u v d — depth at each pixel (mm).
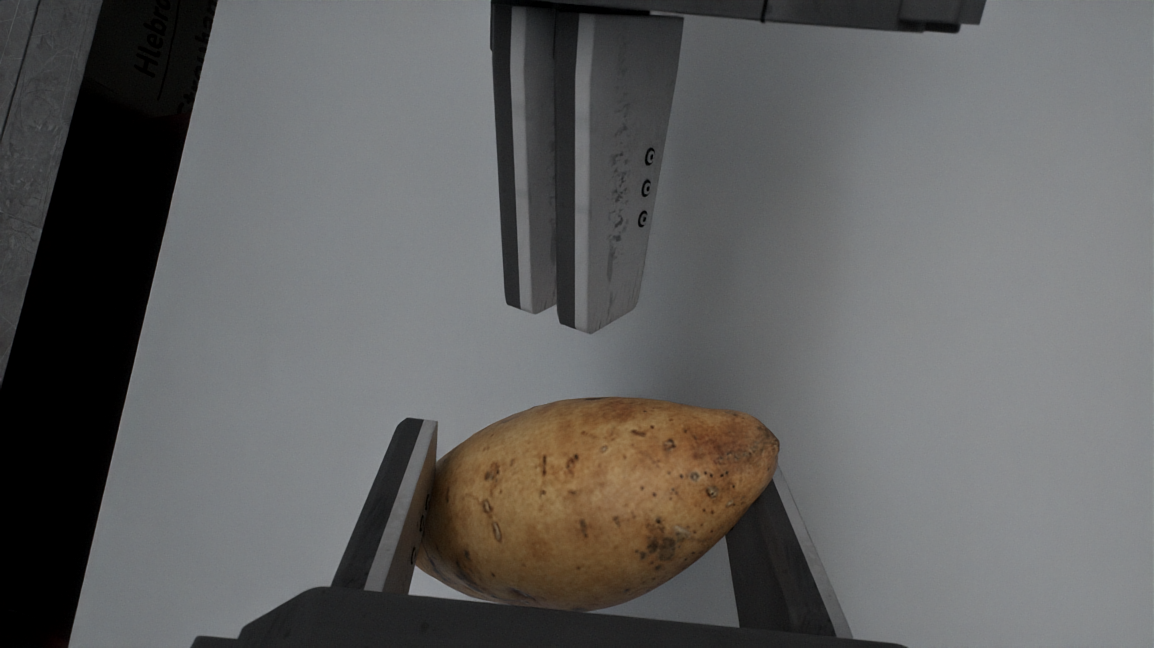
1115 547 295
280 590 466
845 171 374
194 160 601
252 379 518
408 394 458
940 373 335
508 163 138
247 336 530
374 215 504
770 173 391
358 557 124
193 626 490
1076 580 298
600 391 404
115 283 1104
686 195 409
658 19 133
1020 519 310
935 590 317
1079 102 336
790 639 108
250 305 536
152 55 981
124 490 548
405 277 480
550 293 155
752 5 91
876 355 349
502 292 446
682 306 395
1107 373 309
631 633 105
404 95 517
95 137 922
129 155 974
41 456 1015
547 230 148
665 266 404
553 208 147
